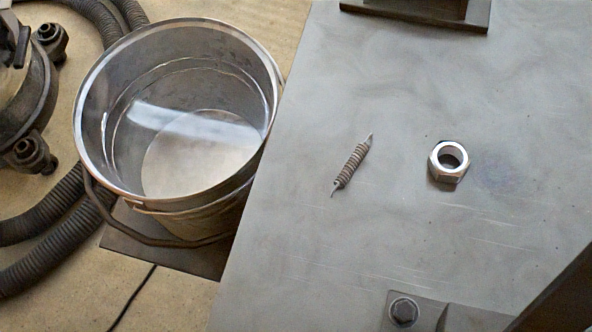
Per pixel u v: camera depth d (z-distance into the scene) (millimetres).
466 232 504
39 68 1469
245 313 479
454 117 569
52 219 1377
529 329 259
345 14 651
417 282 483
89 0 1741
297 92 599
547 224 501
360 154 544
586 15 626
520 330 263
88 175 826
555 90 577
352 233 512
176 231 878
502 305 466
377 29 636
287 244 510
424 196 526
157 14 1764
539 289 471
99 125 832
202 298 1285
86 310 1282
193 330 1245
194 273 895
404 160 548
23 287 1292
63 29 1608
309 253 504
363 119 576
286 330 469
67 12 1795
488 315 396
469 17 622
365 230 512
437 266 489
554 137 548
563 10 632
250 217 527
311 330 467
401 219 516
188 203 736
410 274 487
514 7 640
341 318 471
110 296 1298
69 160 1505
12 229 1335
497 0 647
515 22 628
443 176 522
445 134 560
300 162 554
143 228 942
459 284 479
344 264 497
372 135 565
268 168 553
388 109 580
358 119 576
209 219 815
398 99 585
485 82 589
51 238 1329
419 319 457
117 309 1281
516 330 265
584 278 195
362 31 636
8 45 1303
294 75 610
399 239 505
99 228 1394
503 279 478
